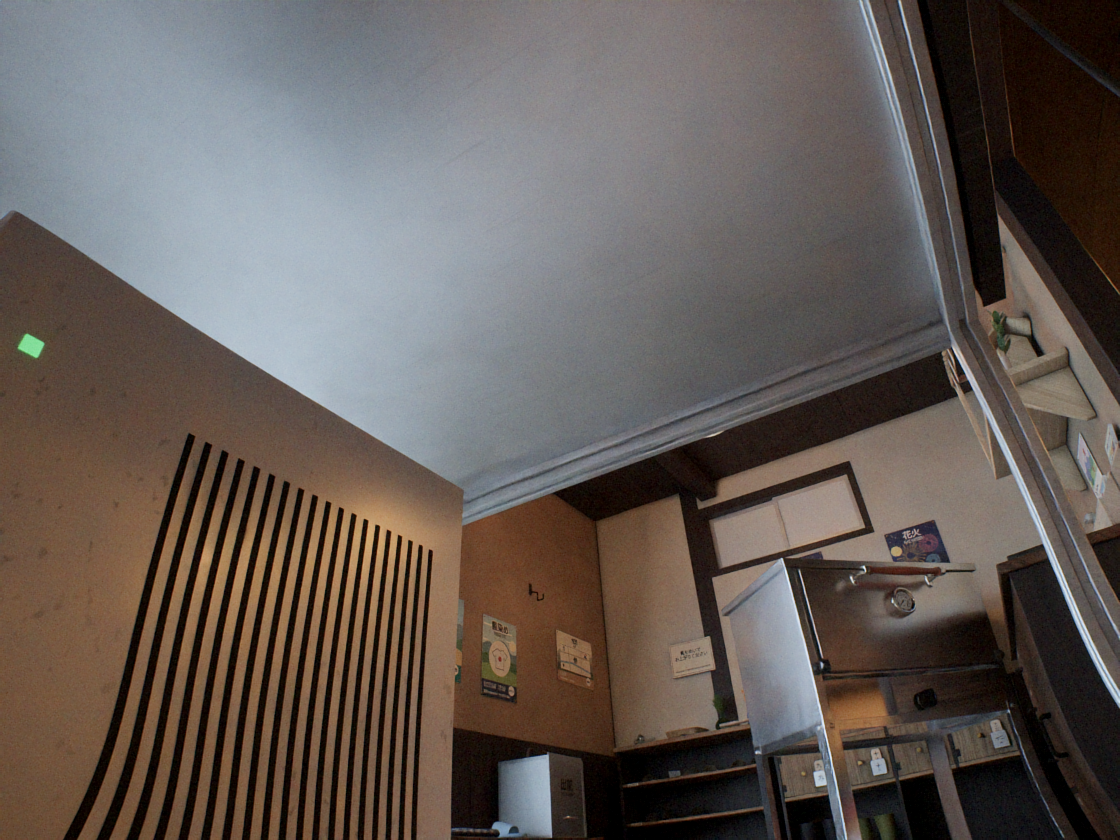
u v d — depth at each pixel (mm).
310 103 553
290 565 353
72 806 226
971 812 2986
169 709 266
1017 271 2211
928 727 2024
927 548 3735
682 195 657
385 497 435
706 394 933
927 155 598
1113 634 565
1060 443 2422
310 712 329
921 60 511
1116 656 551
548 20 512
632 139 604
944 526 3743
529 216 666
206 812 261
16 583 233
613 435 1005
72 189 592
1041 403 2011
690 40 532
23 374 260
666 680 4238
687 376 897
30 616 233
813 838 3081
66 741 229
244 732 294
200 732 274
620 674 4434
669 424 964
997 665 1779
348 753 340
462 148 600
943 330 799
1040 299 2061
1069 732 1377
